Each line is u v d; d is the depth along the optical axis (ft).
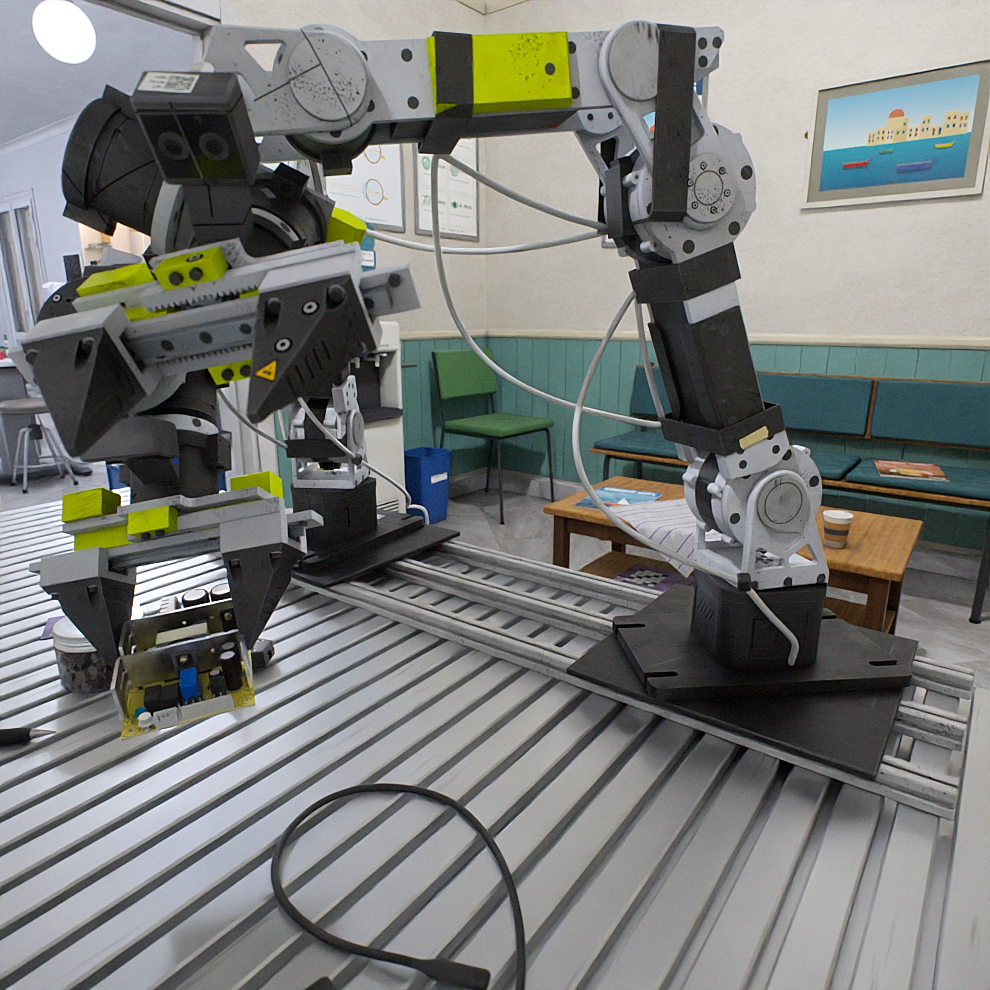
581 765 1.588
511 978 1.122
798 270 9.545
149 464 1.444
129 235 23.082
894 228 8.761
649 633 1.976
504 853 1.330
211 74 0.992
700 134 1.426
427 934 1.157
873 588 5.521
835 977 1.123
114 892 1.242
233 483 1.589
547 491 12.897
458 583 2.507
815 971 1.091
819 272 9.389
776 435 1.627
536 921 1.181
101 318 1.030
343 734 1.706
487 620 2.336
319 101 1.217
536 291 12.225
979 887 1.250
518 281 12.416
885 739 1.539
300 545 1.541
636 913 1.243
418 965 1.079
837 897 1.229
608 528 6.904
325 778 1.545
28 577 2.745
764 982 1.115
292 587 2.628
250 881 1.265
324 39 1.196
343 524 2.753
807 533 1.719
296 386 0.930
